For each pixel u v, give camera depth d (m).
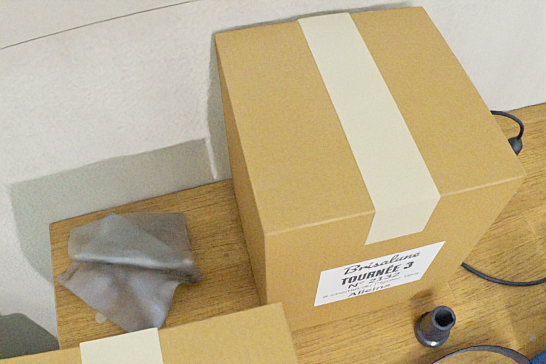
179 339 0.276
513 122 0.682
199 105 0.506
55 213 0.580
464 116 0.370
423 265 0.442
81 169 0.530
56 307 0.527
